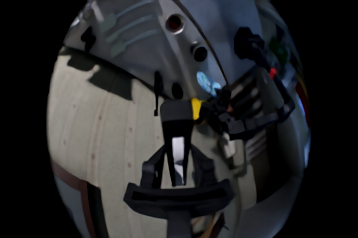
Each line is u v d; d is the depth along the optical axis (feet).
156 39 0.935
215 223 1.256
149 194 0.284
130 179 0.713
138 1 0.440
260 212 1.667
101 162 0.541
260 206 2.071
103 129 0.669
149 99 1.410
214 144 2.972
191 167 1.518
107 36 0.596
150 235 0.520
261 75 3.263
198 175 0.454
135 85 1.272
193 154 0.506
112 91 0.895
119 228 0.358
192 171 1.492
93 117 0.597
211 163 0.360
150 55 1.093
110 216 0.365
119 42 0.751
